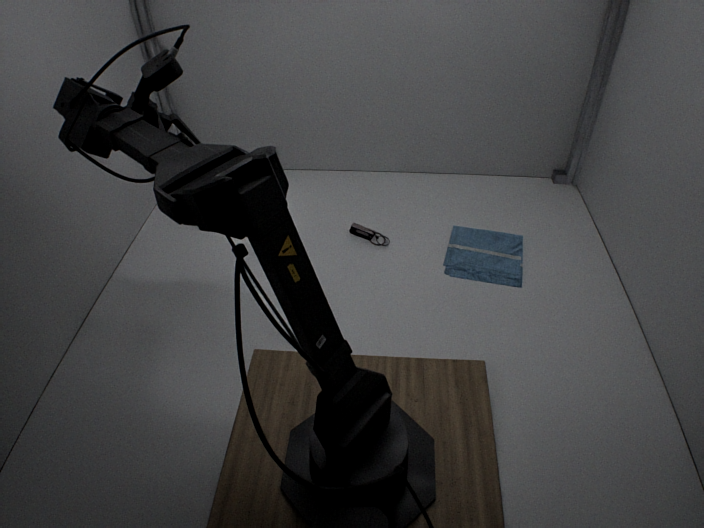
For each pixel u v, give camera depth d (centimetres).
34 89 69.8
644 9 80.7
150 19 98.8
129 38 96.3
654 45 78.0
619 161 93.1
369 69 104.6
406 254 98.6
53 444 68.2
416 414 70.0
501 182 117.7
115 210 96.4
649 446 65.9
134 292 92.2
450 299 89.1
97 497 62.4
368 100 109.6
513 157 116.3
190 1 96.7
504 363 78.1
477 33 97.1
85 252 86.7
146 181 57.4
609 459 64.9
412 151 117.7
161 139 50.6
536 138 112.2
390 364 76.8
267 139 118.6
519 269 93.6
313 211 110.3
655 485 61.5
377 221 107.0
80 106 54.5
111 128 51.4
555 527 58.5
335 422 50.9
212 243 102.7
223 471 64.0
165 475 65.0
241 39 101.9
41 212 73.9
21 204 69.1
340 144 118.0
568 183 116.3
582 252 97.9
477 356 79.4
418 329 84.0
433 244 100.7
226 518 59.2
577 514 59.5
